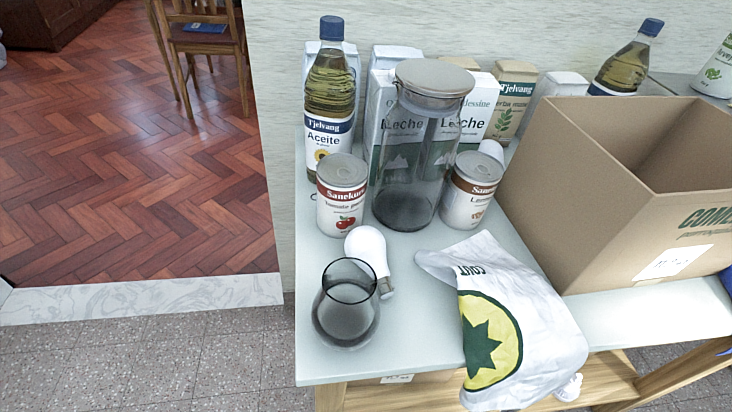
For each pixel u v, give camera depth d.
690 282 0.541
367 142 0.585
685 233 0.427
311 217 0.558
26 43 2.473
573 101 0.517
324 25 0.444
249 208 1.628
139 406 1.017
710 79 0.659
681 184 0.595
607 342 0.452
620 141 0.601
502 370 0.422
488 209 0.615
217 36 1.900
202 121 2.104
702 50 0.779
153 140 1.923
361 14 0.623
